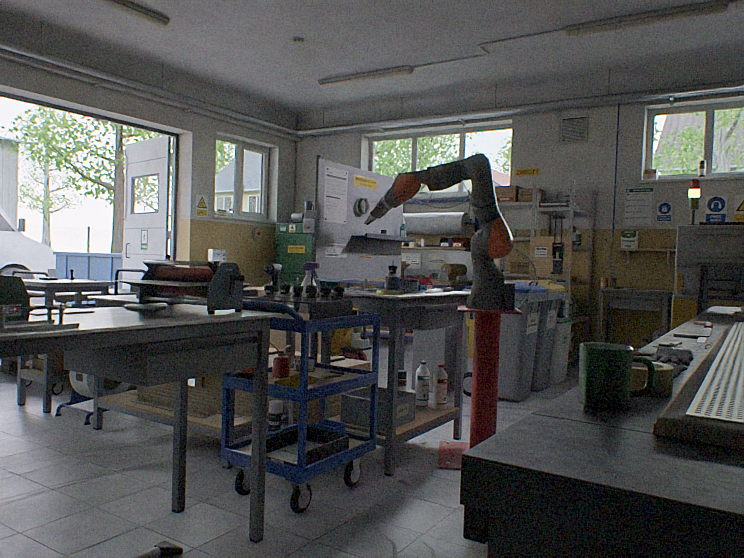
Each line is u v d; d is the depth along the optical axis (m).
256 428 2.276
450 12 5.296
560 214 6.705
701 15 4.974
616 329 6.822
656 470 0.678
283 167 9.091
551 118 7.199
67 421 3.835
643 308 6.216
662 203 6.556
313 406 3.665
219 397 3.603
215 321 2.022
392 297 2.988
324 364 3.077
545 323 5.166
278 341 6.006
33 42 5.963
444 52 6.304
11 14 5.671
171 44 6.339
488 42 5.979
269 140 8.813
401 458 3.331
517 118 7.423
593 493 0.633
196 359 2.000
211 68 7.106
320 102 8.478
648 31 5.569
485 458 0.699
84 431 3.633
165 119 7.294
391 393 3.030
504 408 4.578
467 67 6.759
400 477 3.037
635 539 0.612
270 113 8.802
